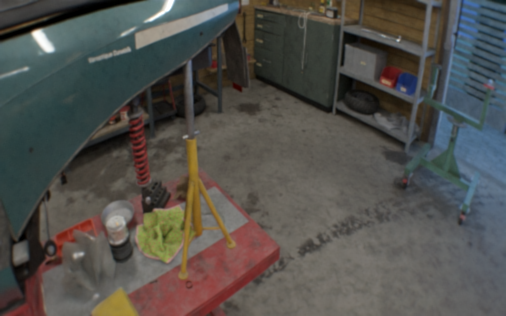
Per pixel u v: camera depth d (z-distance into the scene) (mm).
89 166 2425
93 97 588
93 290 865
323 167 2525
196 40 747
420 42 2742
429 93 2136
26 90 471
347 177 2413
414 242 1809
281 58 3749
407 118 3082
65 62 517
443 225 1923
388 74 2944
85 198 2074
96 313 777
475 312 1323
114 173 2359
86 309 803
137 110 778
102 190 2168
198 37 747
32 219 593
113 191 2167
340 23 3059
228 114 3330
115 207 1182
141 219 1164
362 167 2538
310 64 3391
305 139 2913
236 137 2907
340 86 3425
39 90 492
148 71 673
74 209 1962
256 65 4178
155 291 899
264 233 1136
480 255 1655
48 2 475
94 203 2037
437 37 2541
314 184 2329
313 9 3781
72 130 580
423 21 2653
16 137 481
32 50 467
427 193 2237
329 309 1453
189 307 865
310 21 3233
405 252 1744
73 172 2338
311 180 2371
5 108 449
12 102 456
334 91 3366
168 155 2613
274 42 3780
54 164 574
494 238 1768
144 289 901
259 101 3657
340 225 1961
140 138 808
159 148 2706
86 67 553
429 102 2153
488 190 2252
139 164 833
